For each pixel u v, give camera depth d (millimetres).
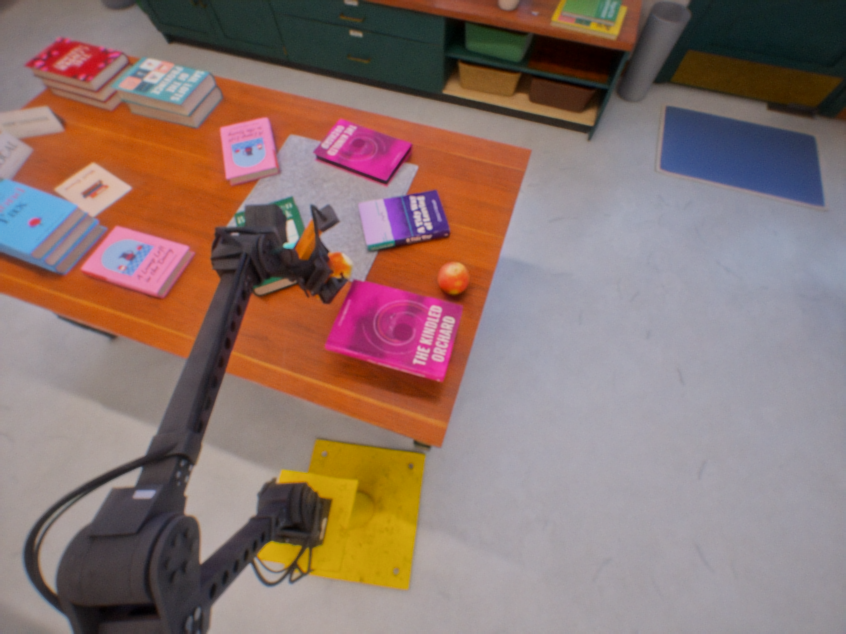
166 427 403
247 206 638
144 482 369
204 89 1186
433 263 985
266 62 2564
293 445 1510
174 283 956
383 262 985
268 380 850
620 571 1333
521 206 2038
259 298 939
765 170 2150
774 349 1692
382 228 990
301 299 938
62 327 1726
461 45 2126
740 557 1353
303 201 1067
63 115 1222
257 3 2177
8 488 1440
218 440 1517
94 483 352
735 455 1500
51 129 1180
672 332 1725
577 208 2033
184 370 446
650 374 1640
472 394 1600
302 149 1154
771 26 2082
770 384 1623
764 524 1397
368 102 2394
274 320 913
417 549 1360
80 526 1387
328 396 835
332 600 1295
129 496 353
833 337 1718
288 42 2319
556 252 1911
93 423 1544
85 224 979
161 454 377
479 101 2316
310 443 1514
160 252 964
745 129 2294
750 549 1363
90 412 1563
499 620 1273
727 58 2261
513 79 2146
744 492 1443
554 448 1509
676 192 2084
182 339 891
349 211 1052
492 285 1828
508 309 1773
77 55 1201
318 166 1124
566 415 1564
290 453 1497
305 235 679
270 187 1088
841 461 1492
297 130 1195
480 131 2285
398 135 1187
